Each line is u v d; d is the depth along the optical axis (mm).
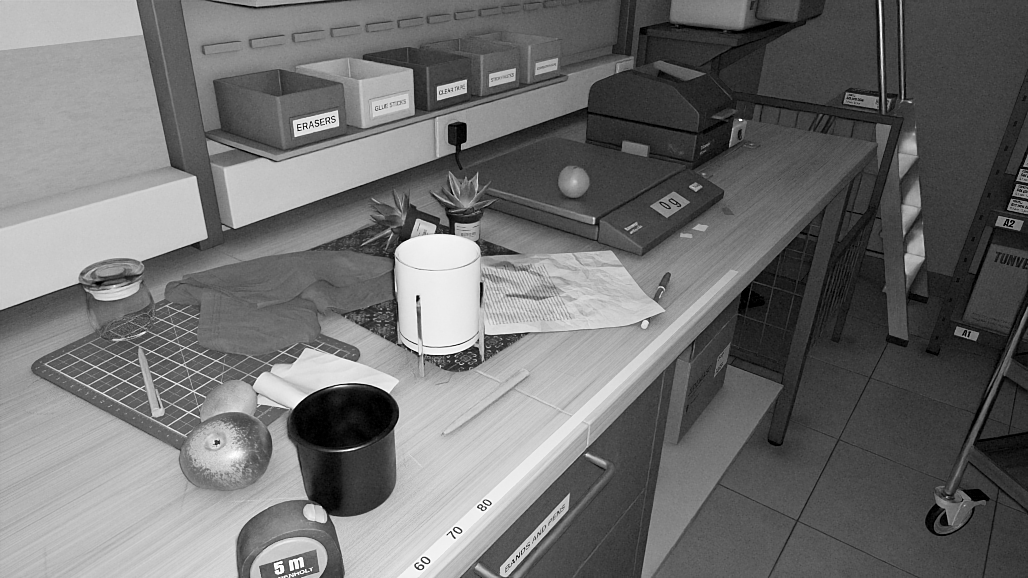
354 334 838
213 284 911
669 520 1495
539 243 1083
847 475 1929
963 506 1683
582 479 815
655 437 1000
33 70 833
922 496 1864
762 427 2104
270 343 799
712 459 1667
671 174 1240
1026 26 2391
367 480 569
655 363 808
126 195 888
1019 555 1695
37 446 653
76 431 673
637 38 2008
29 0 809
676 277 990
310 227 1119
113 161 939
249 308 856
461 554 562
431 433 682
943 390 2291
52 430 674
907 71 2650
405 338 761
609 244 1057
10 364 769
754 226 1162
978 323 2383
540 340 835
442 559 549
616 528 980
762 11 1907
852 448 2028
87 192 891
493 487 619
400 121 1076
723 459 1667
